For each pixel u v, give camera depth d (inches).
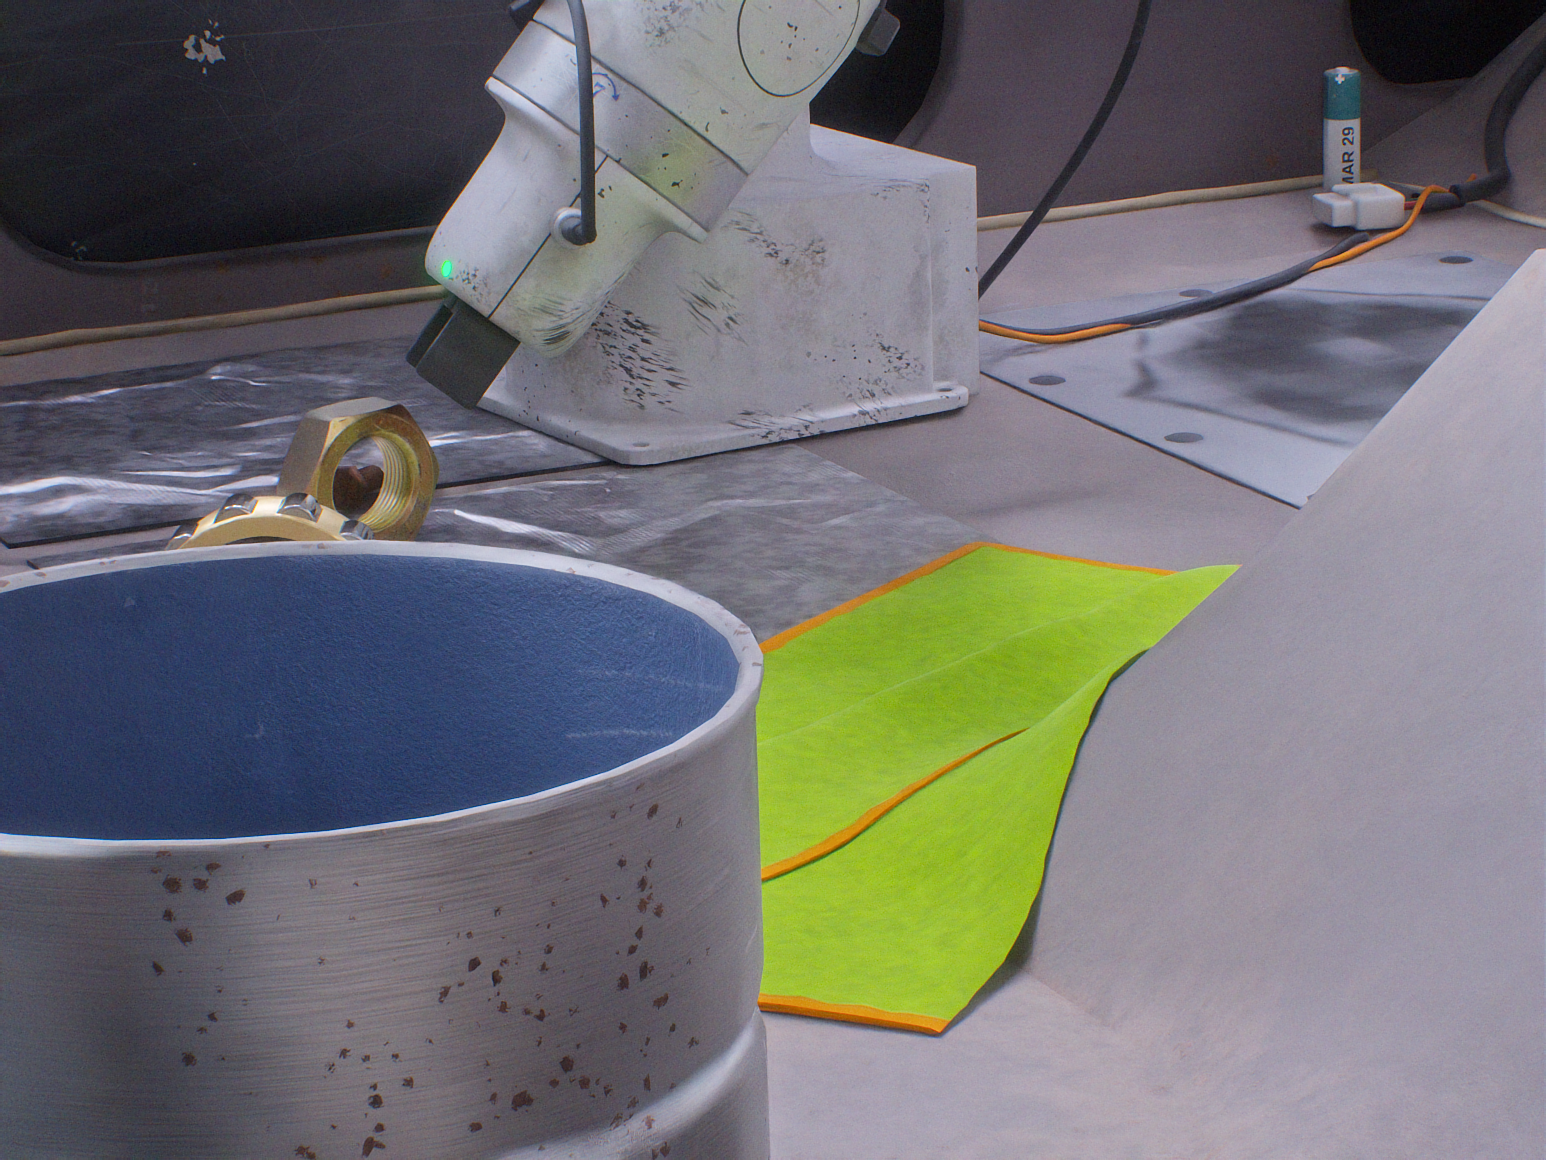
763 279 56.43
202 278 65.45
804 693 47.00
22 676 21.36
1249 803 38.68
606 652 21.20
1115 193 71.55
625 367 56.68
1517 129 71.48
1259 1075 36.09
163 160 68.97
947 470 55.71
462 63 70.73
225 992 17.77
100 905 17.71
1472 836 36.42
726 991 19.23
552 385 57.34
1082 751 41.04
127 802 21.80
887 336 57.57
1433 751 37.45
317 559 21.67
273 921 17.72
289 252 65.89
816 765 43.95
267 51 69.36
